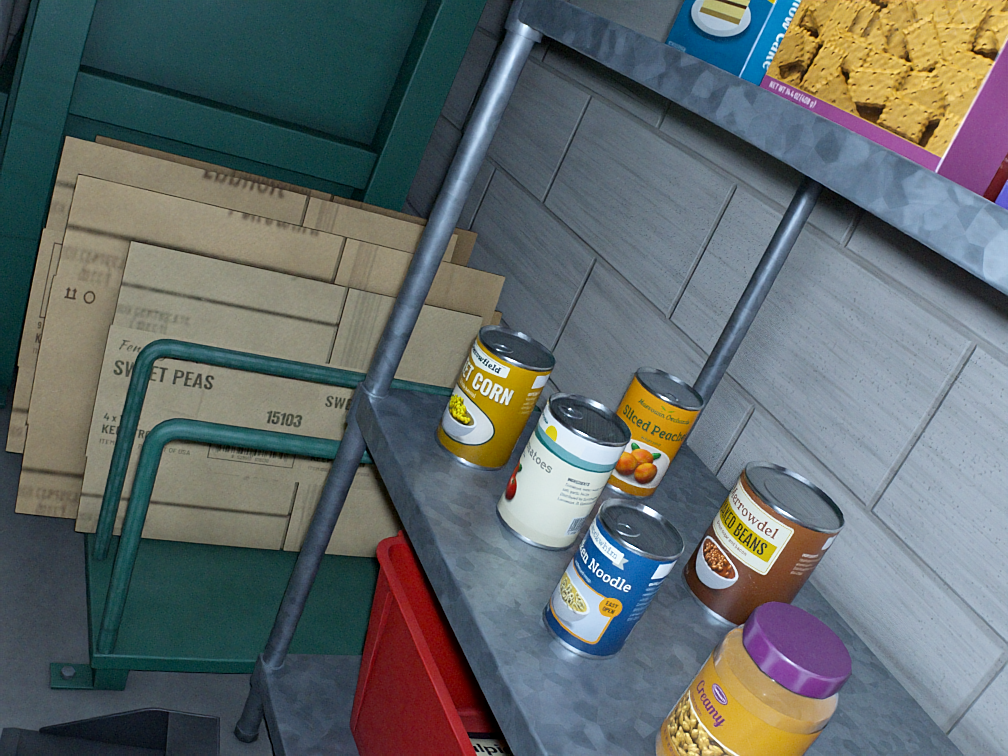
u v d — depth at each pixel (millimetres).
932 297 851
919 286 866
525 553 734
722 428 1070
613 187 1333
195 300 1132
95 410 1109
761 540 731
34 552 1171
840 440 921
